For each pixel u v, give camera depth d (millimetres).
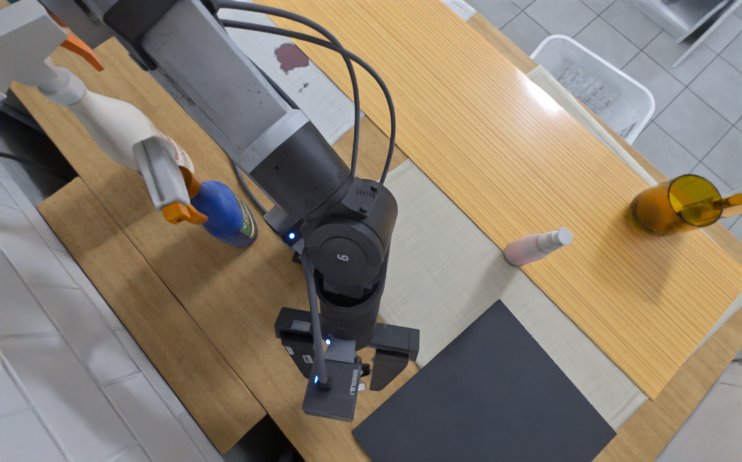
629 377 483
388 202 268
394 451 451
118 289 490
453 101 571
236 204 439
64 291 431
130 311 484
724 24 1908
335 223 226
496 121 565
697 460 425
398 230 522
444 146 553
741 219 1652
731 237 535
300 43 588
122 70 569
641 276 515
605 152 559
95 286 491
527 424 463
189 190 342
